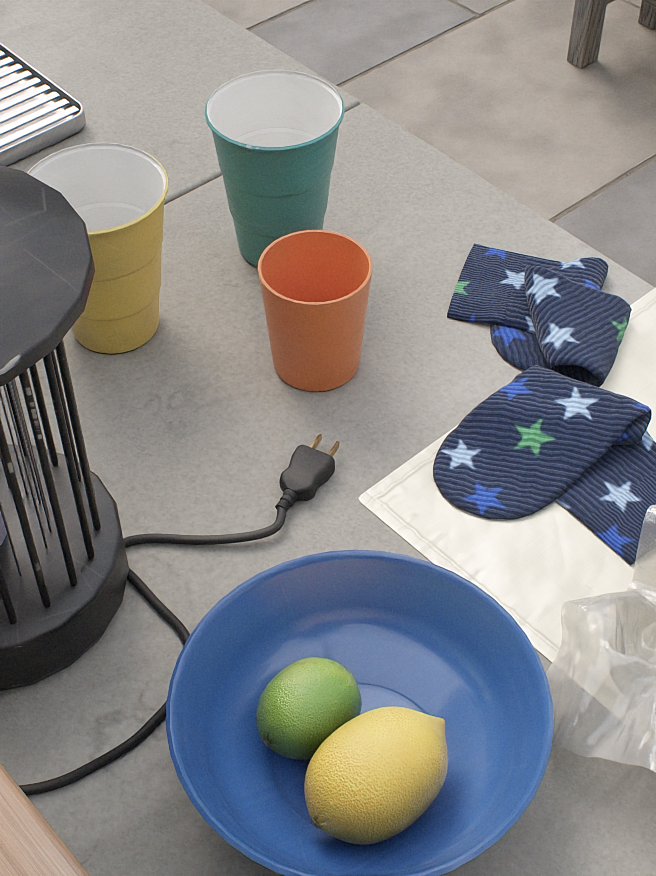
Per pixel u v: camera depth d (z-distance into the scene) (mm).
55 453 765
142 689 729
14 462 774
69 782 688
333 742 645
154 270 868
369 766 630
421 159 1052
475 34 2887
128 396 879
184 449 847
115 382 887
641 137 2629
